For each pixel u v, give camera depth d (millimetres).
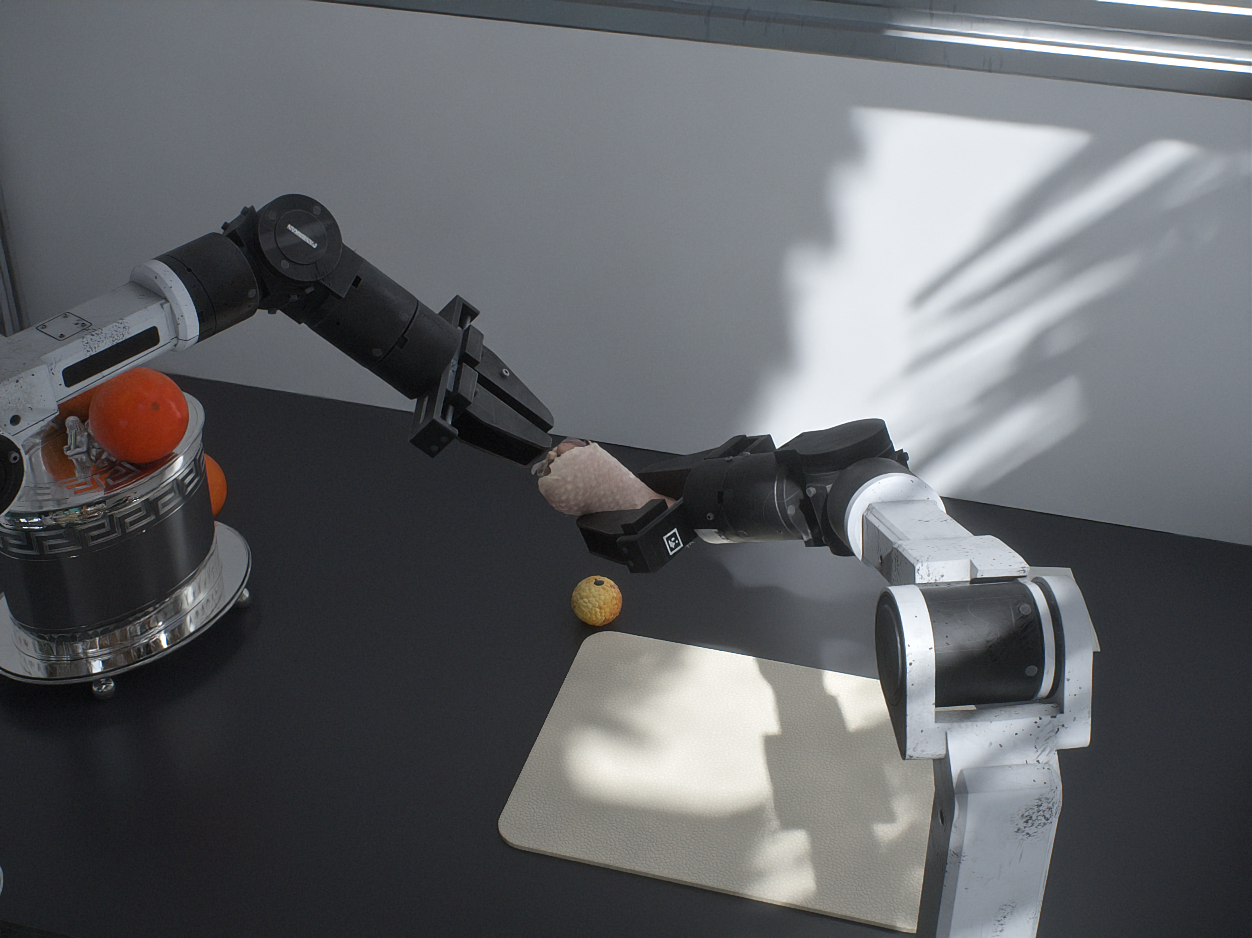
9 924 1237
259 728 1460
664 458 1798
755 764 1422
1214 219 1519
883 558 962
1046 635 842
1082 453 1676
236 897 1307
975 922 872
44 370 1012
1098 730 1465
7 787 1401
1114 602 1607
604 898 1309
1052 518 1716
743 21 607
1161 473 1665
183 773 1415
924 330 1652
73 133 1795
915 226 1598
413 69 1651
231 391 1900
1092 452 1673
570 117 1634
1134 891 1319
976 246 1593
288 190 1761
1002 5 580
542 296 1747
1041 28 587
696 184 1635
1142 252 1553
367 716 1473
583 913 1297
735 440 1239
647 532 1157
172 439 1424
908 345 1665
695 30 613
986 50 589
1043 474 1700
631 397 1782
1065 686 844
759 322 1696
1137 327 1592
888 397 1701
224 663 1528
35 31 1742
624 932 1282
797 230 1633
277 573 1634
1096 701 1495
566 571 1640
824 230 1625
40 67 1763
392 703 1486
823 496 1080
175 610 1523
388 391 1862
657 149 1627
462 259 1749
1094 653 1547
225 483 1680
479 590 1615
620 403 1790
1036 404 1662
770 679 1509
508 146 1668
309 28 1658
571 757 1428
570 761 1424
